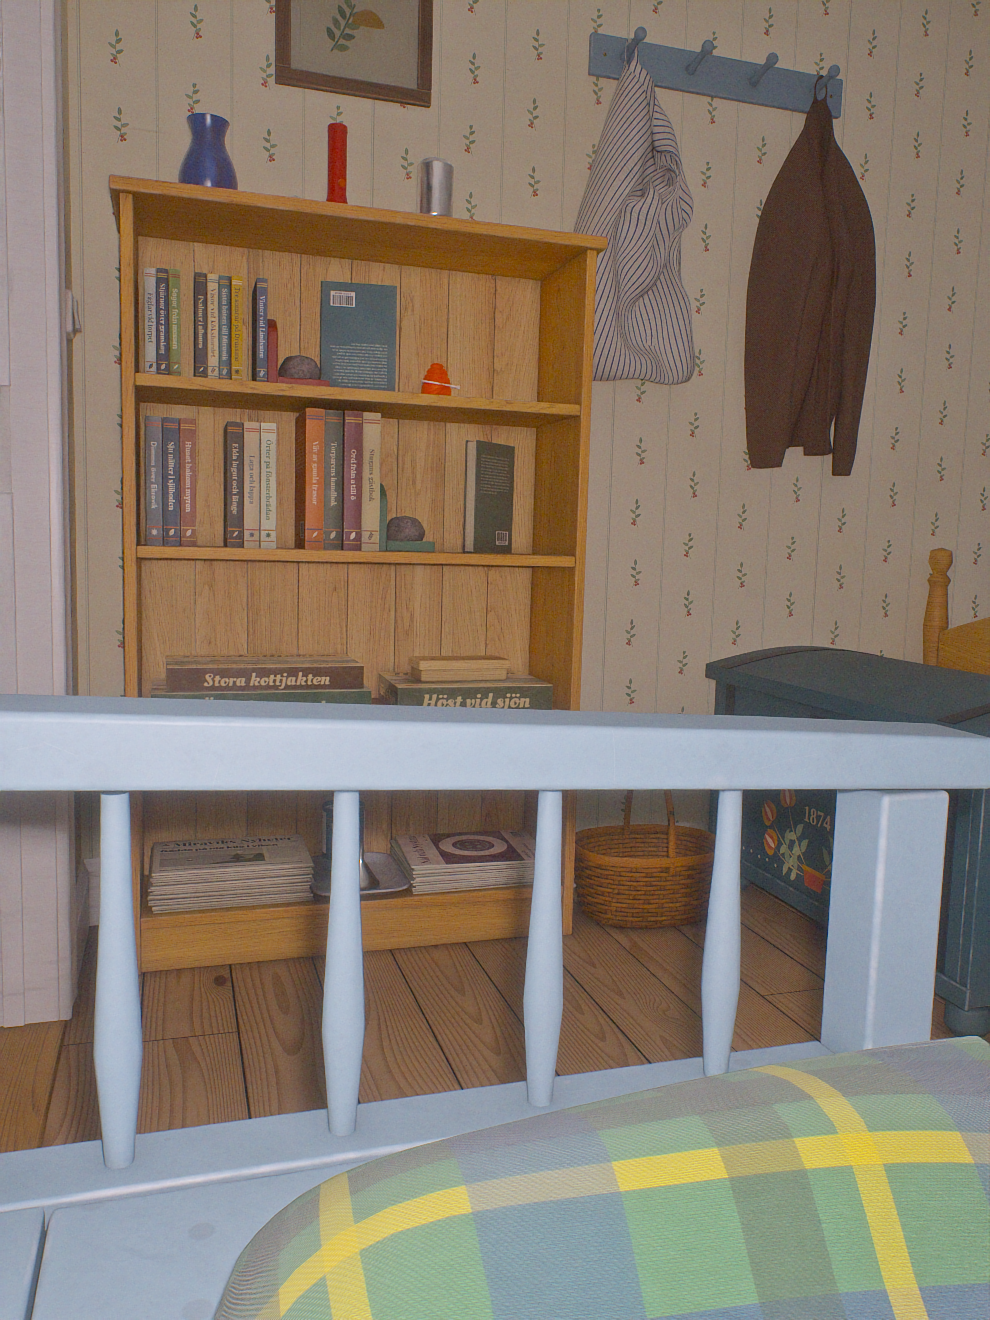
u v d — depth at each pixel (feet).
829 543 7.978
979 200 8.037
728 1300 1.073
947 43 7.796
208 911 6.001
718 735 1.765
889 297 7.892
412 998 5.687
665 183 7.035
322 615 6.776
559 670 6.682
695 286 7.402
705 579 7.690
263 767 1.536
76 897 5.979
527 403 6.198
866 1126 1.245
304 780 1.557
